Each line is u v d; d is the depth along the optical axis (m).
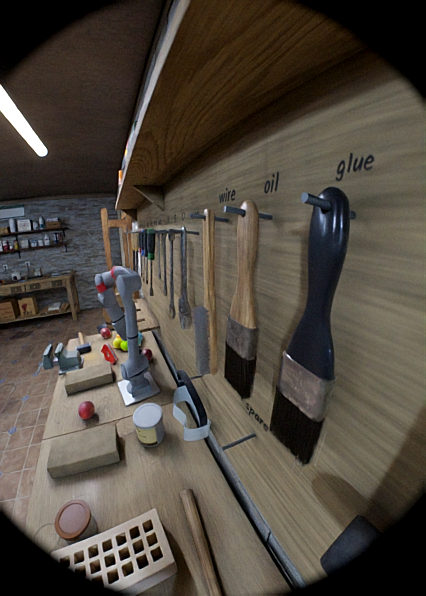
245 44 0.121
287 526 0.263
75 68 0.773
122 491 0.491
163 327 0.907
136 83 0.969
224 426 0.440
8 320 3.319
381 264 0.135
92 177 2.789
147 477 0.535
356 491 0.161
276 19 0.097
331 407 0.188
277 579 0.307
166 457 0.597
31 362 2.500
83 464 0.525
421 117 0.092
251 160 0.249
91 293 4.380
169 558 0.317
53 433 0.644
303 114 0.170
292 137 0.187
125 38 0.659
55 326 3.592
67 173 2.427
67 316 4.050
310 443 0.159
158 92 0.178
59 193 3.515
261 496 0.327
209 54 0.132
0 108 0.805
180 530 0.410
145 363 0.867
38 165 1.955
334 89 0.137
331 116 0.147
